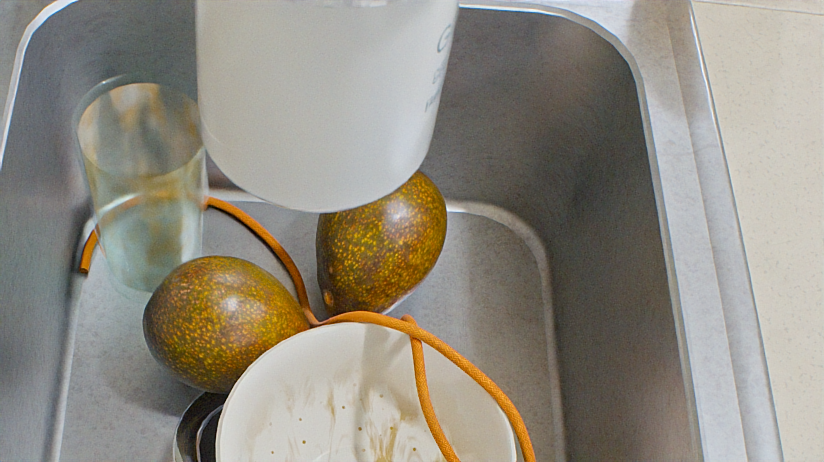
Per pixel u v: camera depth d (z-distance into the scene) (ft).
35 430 2.031
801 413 1.627
